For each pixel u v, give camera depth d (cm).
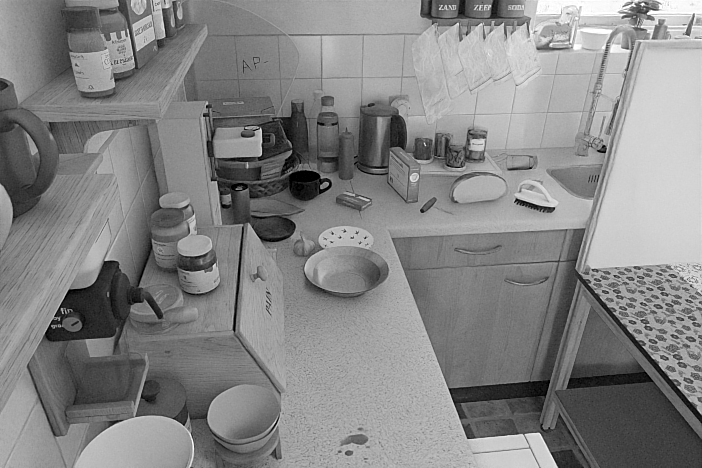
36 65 73.3
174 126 119.1
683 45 145.0
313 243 154.2
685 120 158.1
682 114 157.0
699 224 177.9
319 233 165.2
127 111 68.8
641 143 160.1
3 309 32.1
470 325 198.2
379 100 211.3
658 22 214.5
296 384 111.5
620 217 172.6
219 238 122.4
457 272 185.3
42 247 38.2
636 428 186.8
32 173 42.5
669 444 181.2
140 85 75.1
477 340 202.3
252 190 181.7
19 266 36.1
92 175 48.9
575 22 214.3
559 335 206.3
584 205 184.3
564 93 219.4
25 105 67.0
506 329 201.4
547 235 182.3
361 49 200.8
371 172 203.4
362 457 96.6
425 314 192.9
